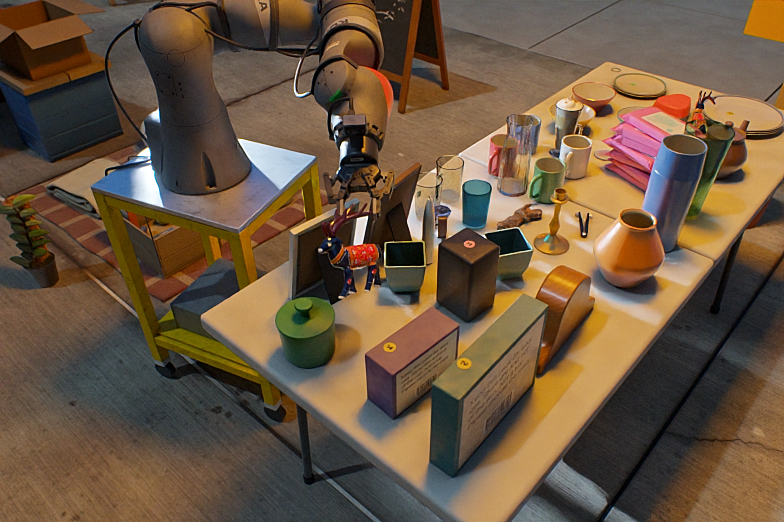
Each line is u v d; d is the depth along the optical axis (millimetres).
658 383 2146
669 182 1383
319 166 3266
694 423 2020
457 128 3558
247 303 1390
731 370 2184
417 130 3547
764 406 2066
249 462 1935
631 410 2062
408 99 3852
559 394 1186
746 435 1982
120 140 3511
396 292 1410
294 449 1972
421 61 4298
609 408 2069
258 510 1814
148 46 1455
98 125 3434
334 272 1366
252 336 1313
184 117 1569
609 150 1874
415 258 1426
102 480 1896
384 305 1378
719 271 2585
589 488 1852
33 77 3076
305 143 3453
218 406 2100
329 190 1195
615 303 1372
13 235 2406
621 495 1835
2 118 3739
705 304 2437
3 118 3739
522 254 1374
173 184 1679
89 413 2086
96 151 3421
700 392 2114
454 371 970
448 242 1284
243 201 1649
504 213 1636
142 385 2173
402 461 1081
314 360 1229
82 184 2993
